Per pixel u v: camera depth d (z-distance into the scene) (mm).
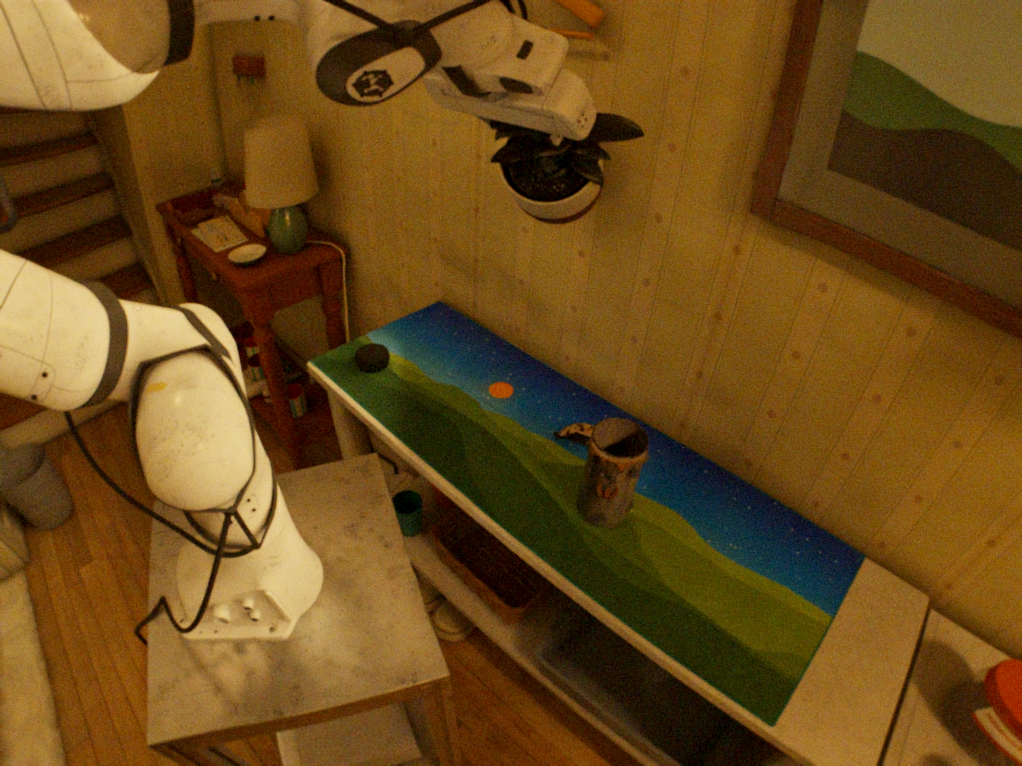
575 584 699
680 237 772
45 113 2073
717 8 571
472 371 1043
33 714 1059
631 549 747
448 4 374
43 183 2047
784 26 528
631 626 653
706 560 735
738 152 652
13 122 2000
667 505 813
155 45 311
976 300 491
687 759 890
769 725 542
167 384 409
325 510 789
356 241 1430
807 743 521
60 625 1243
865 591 689
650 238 809
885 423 658
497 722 1231
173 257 1945
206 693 544
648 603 680
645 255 830
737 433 849
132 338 419
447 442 892
